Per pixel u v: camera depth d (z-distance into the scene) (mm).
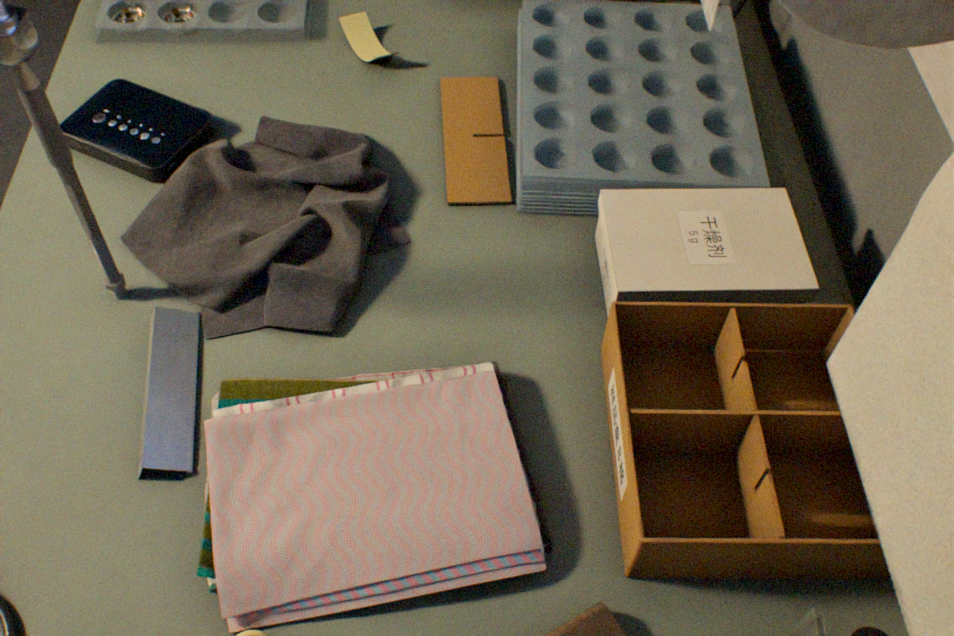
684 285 761
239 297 812
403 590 648
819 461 731
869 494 364
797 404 762
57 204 875
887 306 349
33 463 713
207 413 744
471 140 936
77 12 1053
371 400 719
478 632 645
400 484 680
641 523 628
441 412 718
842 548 631
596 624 632
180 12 1046
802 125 1047
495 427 711
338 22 1056
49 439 726
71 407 744
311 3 1075
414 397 724
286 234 823
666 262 775
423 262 845
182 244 846
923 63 786
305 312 789
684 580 672
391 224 869
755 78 1064
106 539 678
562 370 779
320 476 682
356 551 650
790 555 640
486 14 1073
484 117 957
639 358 785
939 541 313
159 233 850
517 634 645
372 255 849
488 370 749
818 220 932
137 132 905
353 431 705
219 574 637
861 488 717
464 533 660
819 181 1000
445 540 657
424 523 662
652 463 725
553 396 763
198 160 875
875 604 665
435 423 712
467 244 860
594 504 706
